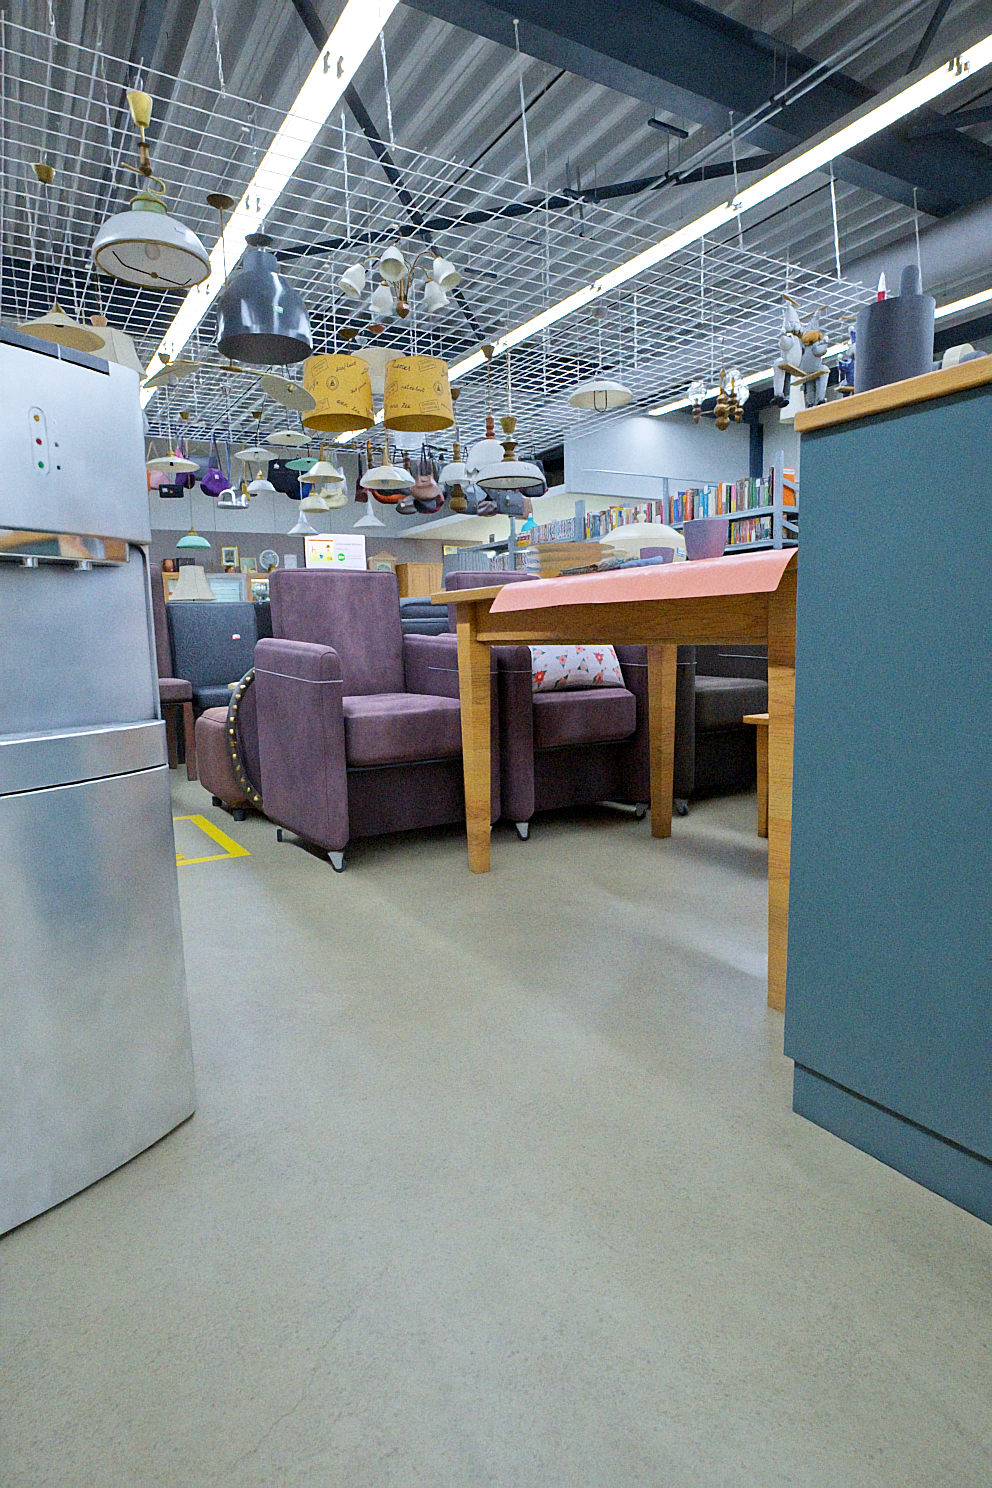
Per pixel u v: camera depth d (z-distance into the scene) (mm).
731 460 11888
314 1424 682
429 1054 1290
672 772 2591
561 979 1558
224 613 4549
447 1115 1121
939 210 5962
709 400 11602
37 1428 689
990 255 5737
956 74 4338
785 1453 648
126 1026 1013
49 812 913
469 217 6475
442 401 4804
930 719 879
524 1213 924
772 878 1379
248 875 2315
